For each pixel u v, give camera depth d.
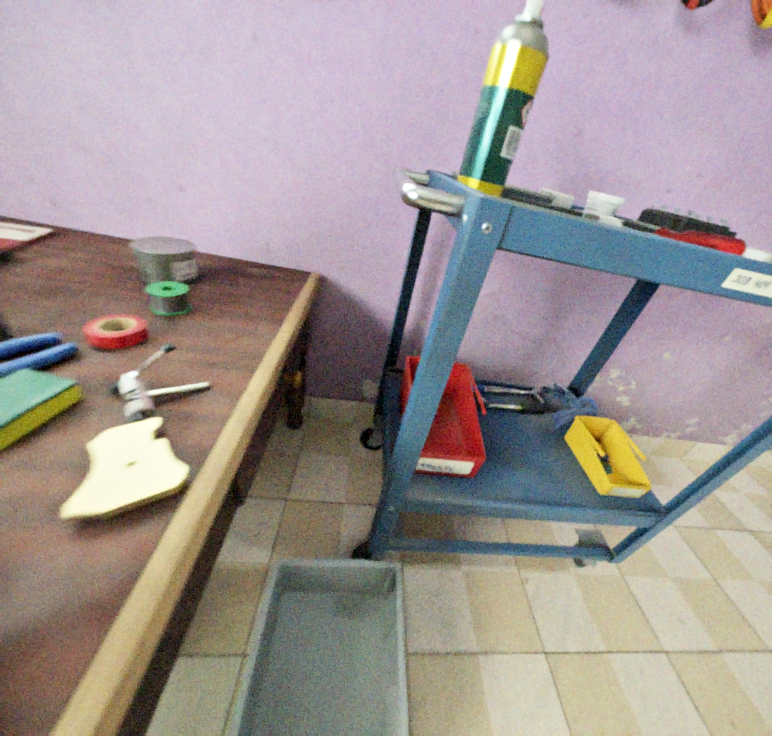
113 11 0.521
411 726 0.539
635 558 0.888
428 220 0.664
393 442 0.664
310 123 0.618
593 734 0.578
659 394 1.094
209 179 0.663
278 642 0.589
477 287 0.325
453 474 0.615
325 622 0.627
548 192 0.566
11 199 0.666
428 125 0.630
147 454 0.286
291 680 0.552
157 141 0.622
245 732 0.473
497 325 0.903
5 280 0.485
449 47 0.567
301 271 0.764
